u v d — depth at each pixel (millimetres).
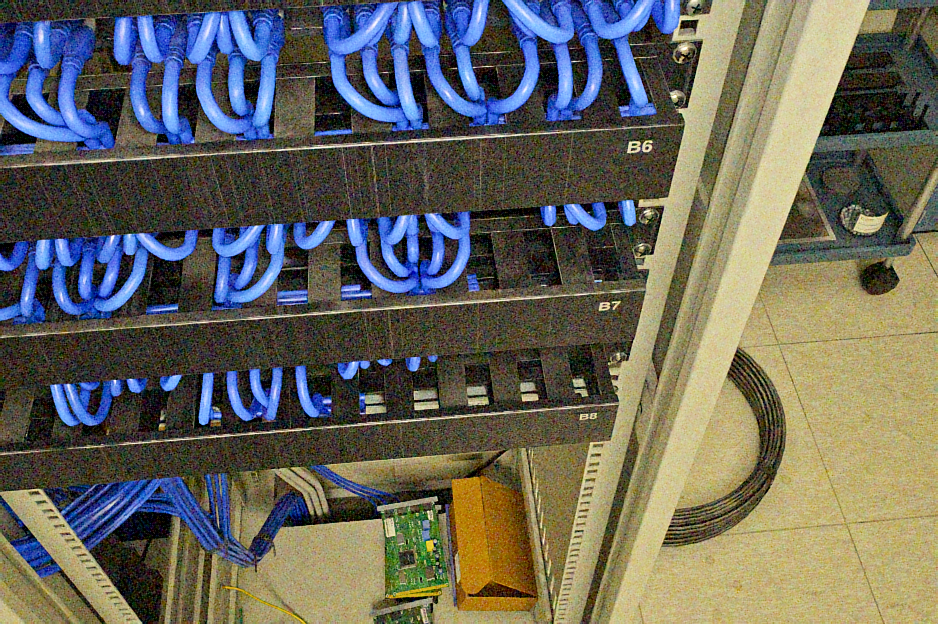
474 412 612
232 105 410
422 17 379
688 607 1777
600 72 414
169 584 1513
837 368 2123
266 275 495
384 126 434
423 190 448
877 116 1890
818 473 1956
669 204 570
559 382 630
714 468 1963
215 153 419
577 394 716
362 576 1710
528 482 1629
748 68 457
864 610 1775
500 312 528
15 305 506
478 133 427
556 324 542
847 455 1983
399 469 1959
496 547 1590
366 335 533
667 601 1785
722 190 515
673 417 619
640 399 748
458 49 419
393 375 633
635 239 589
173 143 436
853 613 1771
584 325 545
